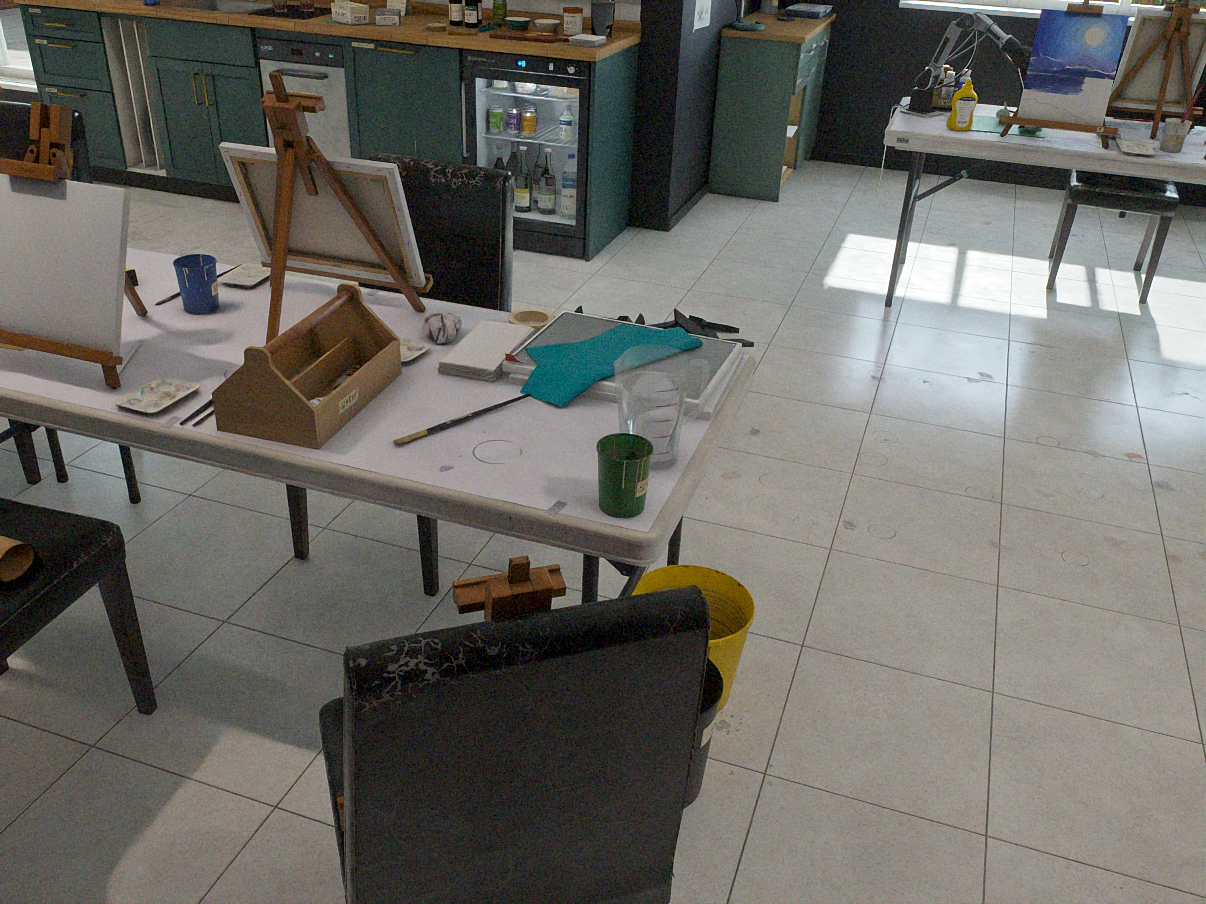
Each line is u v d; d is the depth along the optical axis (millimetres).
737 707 2397
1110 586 2853
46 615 1933
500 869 1315
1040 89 4057
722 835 2084
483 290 2707
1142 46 4257
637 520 1691
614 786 1277
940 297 4692
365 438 1890
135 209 5350
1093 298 4752
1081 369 4076
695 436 1941
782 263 5004
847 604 2742
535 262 4890
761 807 2148
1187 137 4270
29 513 2105
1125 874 2040
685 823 2106
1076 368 4083
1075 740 2346
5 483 3094
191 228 5128
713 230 5400
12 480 3110
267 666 2457
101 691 2366
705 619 1152
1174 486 3329
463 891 1323
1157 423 3703
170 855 1996
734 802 2157
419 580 2763
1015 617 2721
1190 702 2467
